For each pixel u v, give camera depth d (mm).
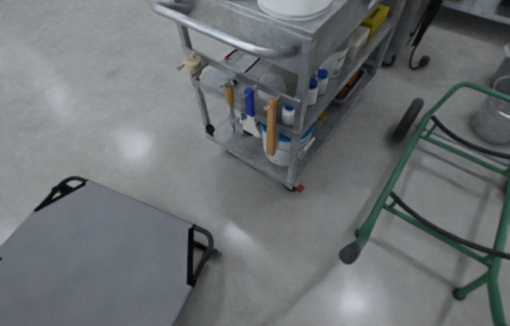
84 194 1197
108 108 1814
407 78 1912
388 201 1414
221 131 1498
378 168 1523
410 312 1142
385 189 1214
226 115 1759
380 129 1672
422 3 1611
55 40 2242
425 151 1578
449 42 2123
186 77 1965
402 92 1839
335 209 1397
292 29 705
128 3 2536
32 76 2005
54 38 2258
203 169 1542
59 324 934
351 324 1124
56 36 2273
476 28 2215
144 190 1478
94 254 1058
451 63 1989
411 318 1131
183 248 1062
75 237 1096
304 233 1333
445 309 1146
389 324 1121
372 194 1438
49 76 2001
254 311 1156
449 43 2116
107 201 1177
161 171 1541
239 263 1263
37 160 1598
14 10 2509
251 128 1055
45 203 1177
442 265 1240
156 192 1470
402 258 1260
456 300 1163
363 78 1705
